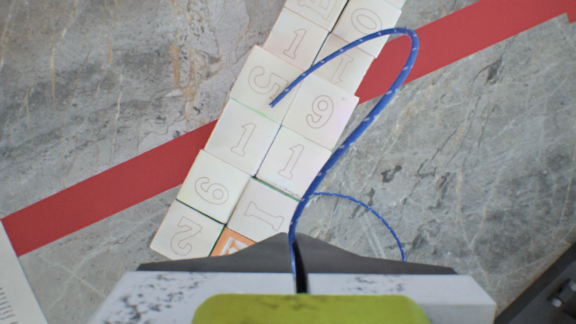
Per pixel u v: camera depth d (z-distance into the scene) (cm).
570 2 30.1
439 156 31.5
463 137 31.3
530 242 32.2
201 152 19.4
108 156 31.7
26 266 32.8
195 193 19.6
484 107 31.0
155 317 6.8
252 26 30.5
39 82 31.1
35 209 32.2
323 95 19.1
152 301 7.3
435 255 32.4
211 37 30.6
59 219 32.3
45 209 32.2
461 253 32.4
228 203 19.7
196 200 19.7
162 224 19.9
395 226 32.2
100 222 32.3
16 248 32.6
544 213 32.0
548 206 31.9
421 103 31.1
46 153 31.7
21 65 31.0
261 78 19.0
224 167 19.5
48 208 32.2
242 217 19.6
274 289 7.8
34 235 32.5
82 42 30.7
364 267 9.3
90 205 32.2
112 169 31.8
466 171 31.6
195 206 19.7
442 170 31.6
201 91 31.1
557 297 30.7
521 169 31.6
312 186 12.3
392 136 31.4
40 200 32.2
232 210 19.8
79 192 32.1
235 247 20.0
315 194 31.7
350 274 8.5
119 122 31.4
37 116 31.4
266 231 19.7
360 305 5.4
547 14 30.2
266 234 19.7
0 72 31.0
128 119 31.4
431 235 32.2
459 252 32.4
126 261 32.7
